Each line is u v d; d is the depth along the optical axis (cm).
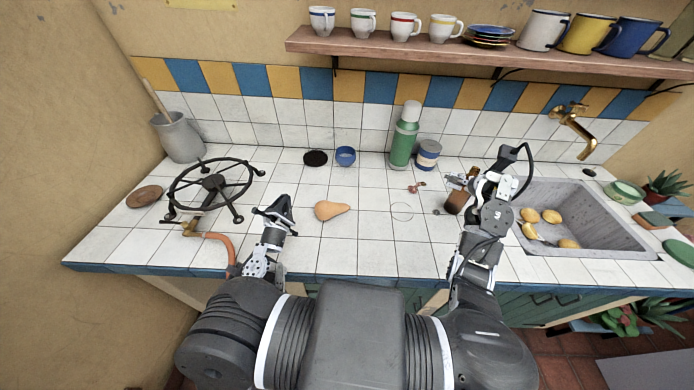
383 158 95.4
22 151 50.8
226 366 22.3
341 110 83.9
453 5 60.9
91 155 64.6
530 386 20.8
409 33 54.1
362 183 83.8
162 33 67.4
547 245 87.5
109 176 69.8
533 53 55.1
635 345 127.2
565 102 79.4
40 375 55.7
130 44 69.8
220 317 24.4
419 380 22.0
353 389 19.1
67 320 60.8
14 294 50.6
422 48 52.4
